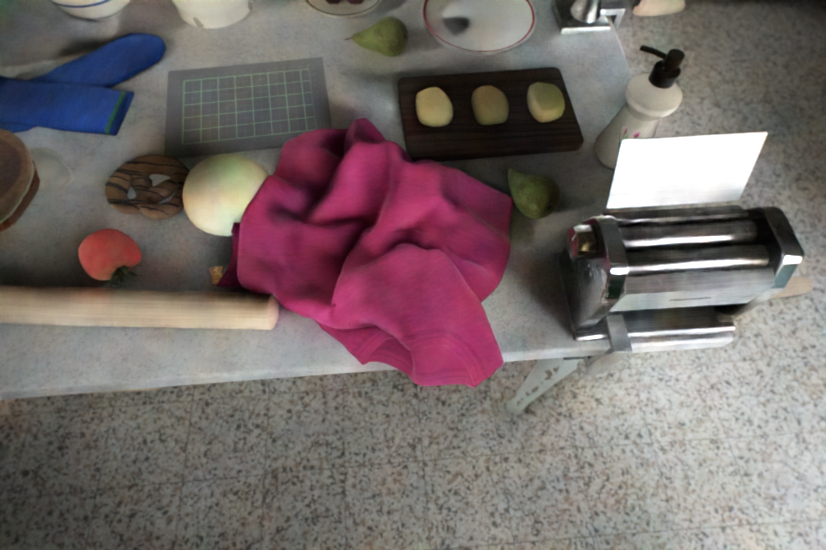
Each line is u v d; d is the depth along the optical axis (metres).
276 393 1.362
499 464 1.293
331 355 0.596
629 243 0.533
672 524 1.242
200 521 1.221
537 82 0.786
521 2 0.871
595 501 1.260
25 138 0.731
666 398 1.380
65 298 0.573
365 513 1.236
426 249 0.641
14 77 0.784
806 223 1.648
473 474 1.281
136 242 0.659
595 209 0.699
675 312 0.618
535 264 0.658
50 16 0.847
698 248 0.530
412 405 1.355
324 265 0.623
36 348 0.593
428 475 1.277
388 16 0.789
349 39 0.842
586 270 0.557
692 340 0.615
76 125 0.736
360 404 1.354
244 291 0.631
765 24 2.081
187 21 0.845
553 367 0.935
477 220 0.649
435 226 0.656
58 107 0.742
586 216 0.693
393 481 1.269
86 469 1.269
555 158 0.738
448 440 1.317
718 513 1.256
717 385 1.400
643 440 1.329
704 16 2.098
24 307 0.571
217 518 1.225
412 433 1.323
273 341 0.602
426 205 0.638
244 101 0.771
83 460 1.278
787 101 1.890
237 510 1.233
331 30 0.851
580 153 0.743
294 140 0.711
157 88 0.782
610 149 0.700
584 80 0.811
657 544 1.221
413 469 1.283
